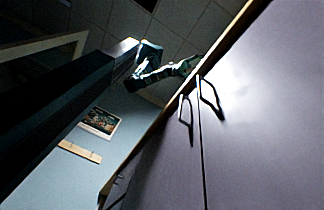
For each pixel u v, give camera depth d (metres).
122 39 2.326
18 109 0.338
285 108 0.165
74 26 2.325
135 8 2.038
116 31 2.266
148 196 0.375
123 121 2.171
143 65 0.988
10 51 0.950
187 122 0.398
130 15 2.100
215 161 0.222
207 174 0.222
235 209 0.156
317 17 0.190
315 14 0.196
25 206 1.107
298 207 0.113
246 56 0.300
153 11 2.023
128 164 0.876
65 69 0.507
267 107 0.187
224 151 0.215
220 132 0.247
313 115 0.136
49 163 1.363
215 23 1.989
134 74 0.883
